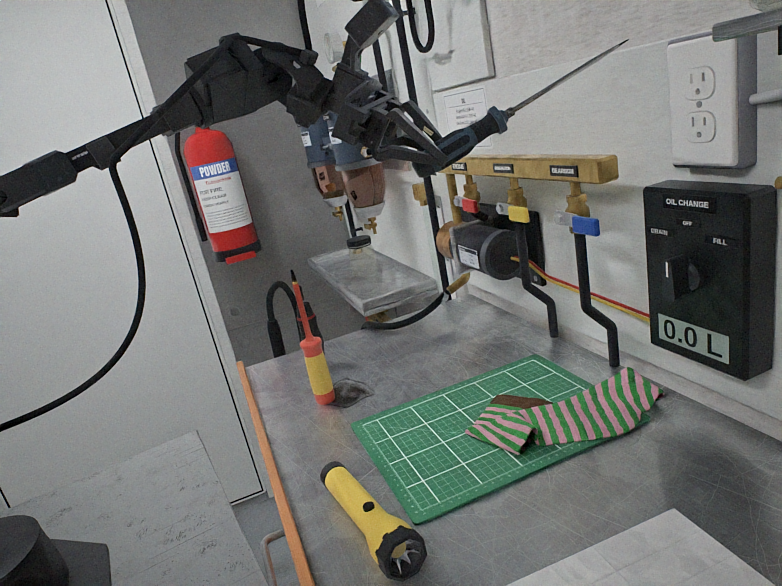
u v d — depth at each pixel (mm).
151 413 1870
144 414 1862
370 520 507
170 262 1779
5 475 1754
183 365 1870
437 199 1134
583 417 631
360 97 570
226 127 1718
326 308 1971
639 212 633
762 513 462
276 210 1831
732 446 547
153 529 627
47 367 1724
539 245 832
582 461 574
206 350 1885
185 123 535
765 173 480
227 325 1863
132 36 1570
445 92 979
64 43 1544
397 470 618
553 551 472
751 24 321
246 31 1674
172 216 1749
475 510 538
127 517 658
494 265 837
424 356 889
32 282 1655
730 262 494
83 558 589
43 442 1771
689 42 487
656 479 527
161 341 1827
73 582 557
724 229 490
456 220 964
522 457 595
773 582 402
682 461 542
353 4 1261
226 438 1983
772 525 449
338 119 530
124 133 509
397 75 1150
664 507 492
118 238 1710
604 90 628
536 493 543
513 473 573
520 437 599
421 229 1275
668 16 537
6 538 529
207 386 1915
